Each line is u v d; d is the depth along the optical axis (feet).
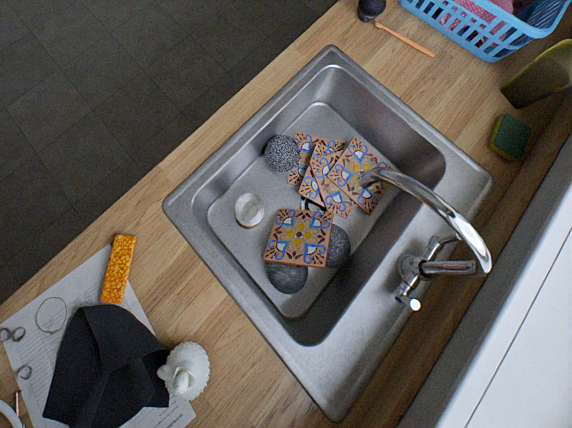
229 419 2.247
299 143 3.766
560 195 2.195
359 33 3.605
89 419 2.201
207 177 2.930
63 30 6.989
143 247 2.692
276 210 3.487
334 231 3.146
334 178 3.496
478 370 1.763
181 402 2.280
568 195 2.158
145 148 5.947
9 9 7.201
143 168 5.796
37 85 6.443
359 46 3.535
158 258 2.660
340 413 2.256
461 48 3.539
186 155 3.019
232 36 6.979
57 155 5.870
